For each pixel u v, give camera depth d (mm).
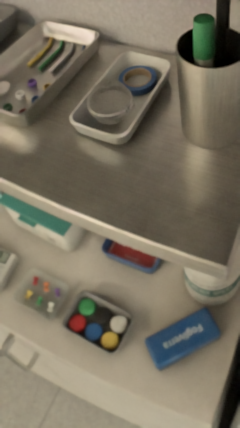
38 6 536
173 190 335
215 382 489
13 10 535
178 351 502
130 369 501
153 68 461
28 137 380
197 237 299
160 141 380
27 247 654
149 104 404
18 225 681
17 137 380
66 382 840
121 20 497
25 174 344
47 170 349
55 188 333
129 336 541
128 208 320
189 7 452
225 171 352
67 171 349
